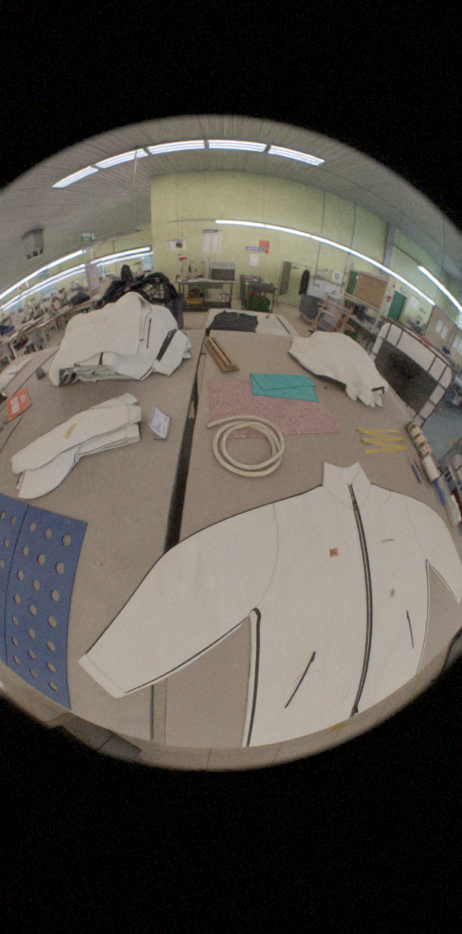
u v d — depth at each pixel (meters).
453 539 0.293
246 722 0.108
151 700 0.156
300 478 0.505
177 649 0.250
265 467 0.528
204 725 0.106
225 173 1.905
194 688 0.188
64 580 0.311
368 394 0.696
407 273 2.913
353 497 0.459
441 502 0.380
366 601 0.276
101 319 0.830
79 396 0.729
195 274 4.570
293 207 2.655
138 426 0.590
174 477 0.508
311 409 0.678
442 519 0.358
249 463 0.535
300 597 0.315
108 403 0.642
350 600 0.288
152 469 0.520
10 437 0.585
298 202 2.448
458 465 0.862
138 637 0.259
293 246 3.805
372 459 0.541
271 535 0.409
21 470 0.439
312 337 1.089
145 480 0.498
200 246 4.158
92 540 0.389
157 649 0.246
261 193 2.442
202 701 0.163
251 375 0.804
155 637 0.264
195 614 0.302
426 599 0.208
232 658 0.240
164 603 0.314
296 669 0.202
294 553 0.379
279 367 0.866
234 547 0.394
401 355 1.254
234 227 3.576
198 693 0.179
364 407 0.715
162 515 0.442
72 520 0.409
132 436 0.562
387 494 0.453
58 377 0.706
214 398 0.699
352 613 0.266
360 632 0.227
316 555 0.371
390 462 0.531
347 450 0.565
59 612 0.257
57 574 0.316
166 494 0.476
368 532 0.389
